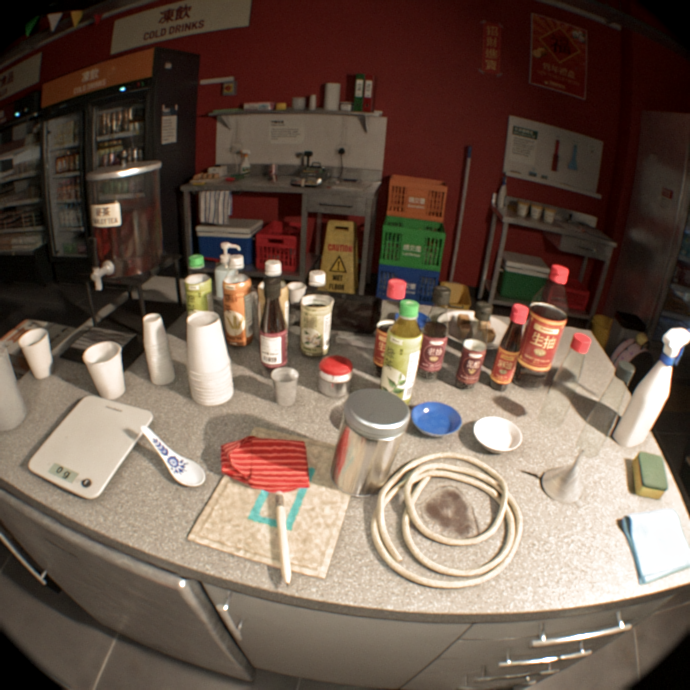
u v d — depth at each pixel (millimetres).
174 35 2592
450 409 739
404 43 2508
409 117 2829
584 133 2596
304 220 2786
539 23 2171
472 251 3295
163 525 493
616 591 397
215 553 468
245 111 2738
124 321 965
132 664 827
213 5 2426
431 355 808
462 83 2610
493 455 662
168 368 766
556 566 457
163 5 2421
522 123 2656
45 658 701
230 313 860
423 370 835
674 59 1796
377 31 2482
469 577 456
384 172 3088
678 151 1786
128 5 2358
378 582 452
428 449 673
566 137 2628
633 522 483
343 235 3029
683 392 2345
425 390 818
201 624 537
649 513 498
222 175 3062
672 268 2055
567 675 833
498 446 672
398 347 690
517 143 2749
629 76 2094
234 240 3063
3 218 3187
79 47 2624
